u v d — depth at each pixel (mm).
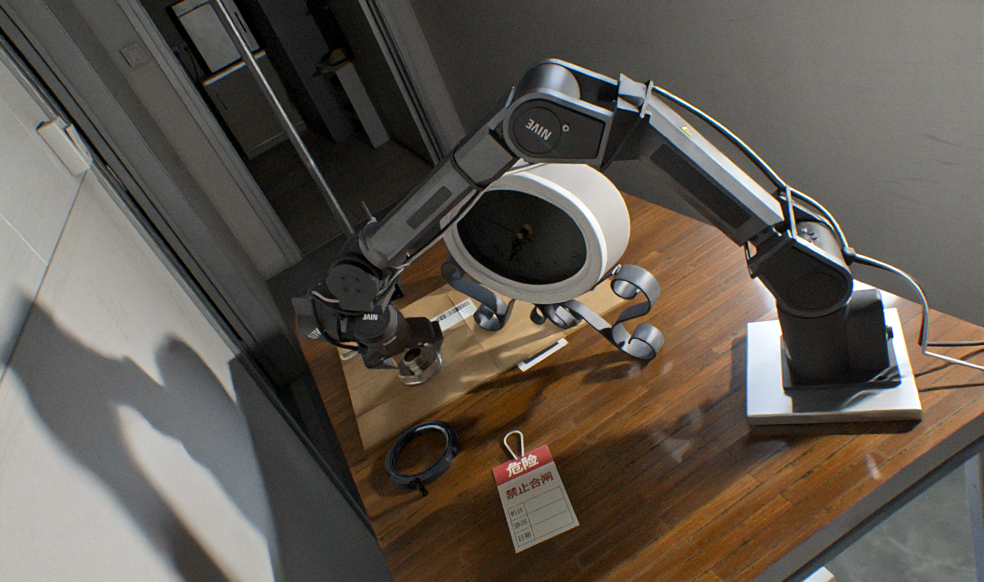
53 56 2171
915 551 1389
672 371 787
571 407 806
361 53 4591
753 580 566
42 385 592
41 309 681
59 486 520
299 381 2879
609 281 973
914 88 1432
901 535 1422
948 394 629
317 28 5401
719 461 666
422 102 3959
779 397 680
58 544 476
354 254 712
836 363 657
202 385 1105
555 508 698
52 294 731
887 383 642
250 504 960
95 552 512
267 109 6515
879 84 1494
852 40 1492
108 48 3254
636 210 1110
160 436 785
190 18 5963
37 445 526
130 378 808
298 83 5738
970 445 642
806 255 582
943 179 1491
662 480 675
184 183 2900
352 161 5192
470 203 686
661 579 596
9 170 860
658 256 981
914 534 1414
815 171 1795
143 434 740
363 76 5001
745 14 1708
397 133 5004
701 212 604
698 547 605
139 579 549
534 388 860
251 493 997
